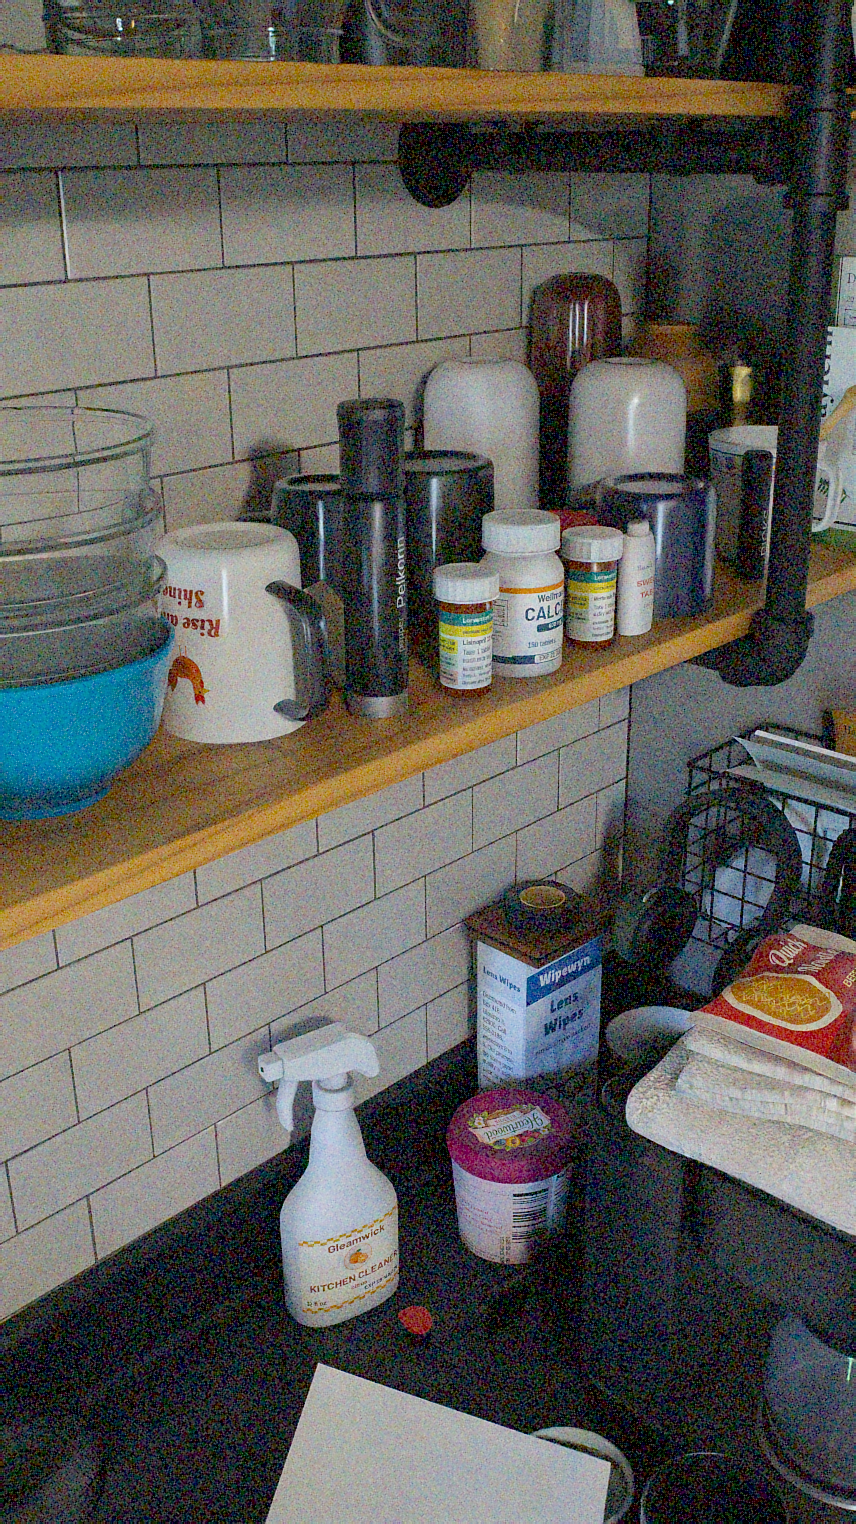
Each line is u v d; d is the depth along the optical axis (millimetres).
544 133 1037
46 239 899
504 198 1182
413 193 1104
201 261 986
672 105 828
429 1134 1396
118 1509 1054
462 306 1180
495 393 1088
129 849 689
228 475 1050
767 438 1171
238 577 777
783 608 1008
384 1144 1348
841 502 1171
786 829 1223
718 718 1434
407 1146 1375
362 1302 1228
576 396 1100
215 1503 1059
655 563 998
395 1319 1229
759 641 1025
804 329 938
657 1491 978
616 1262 1052
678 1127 929
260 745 806
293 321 1057
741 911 1309
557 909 1314
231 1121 1225
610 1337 1080
